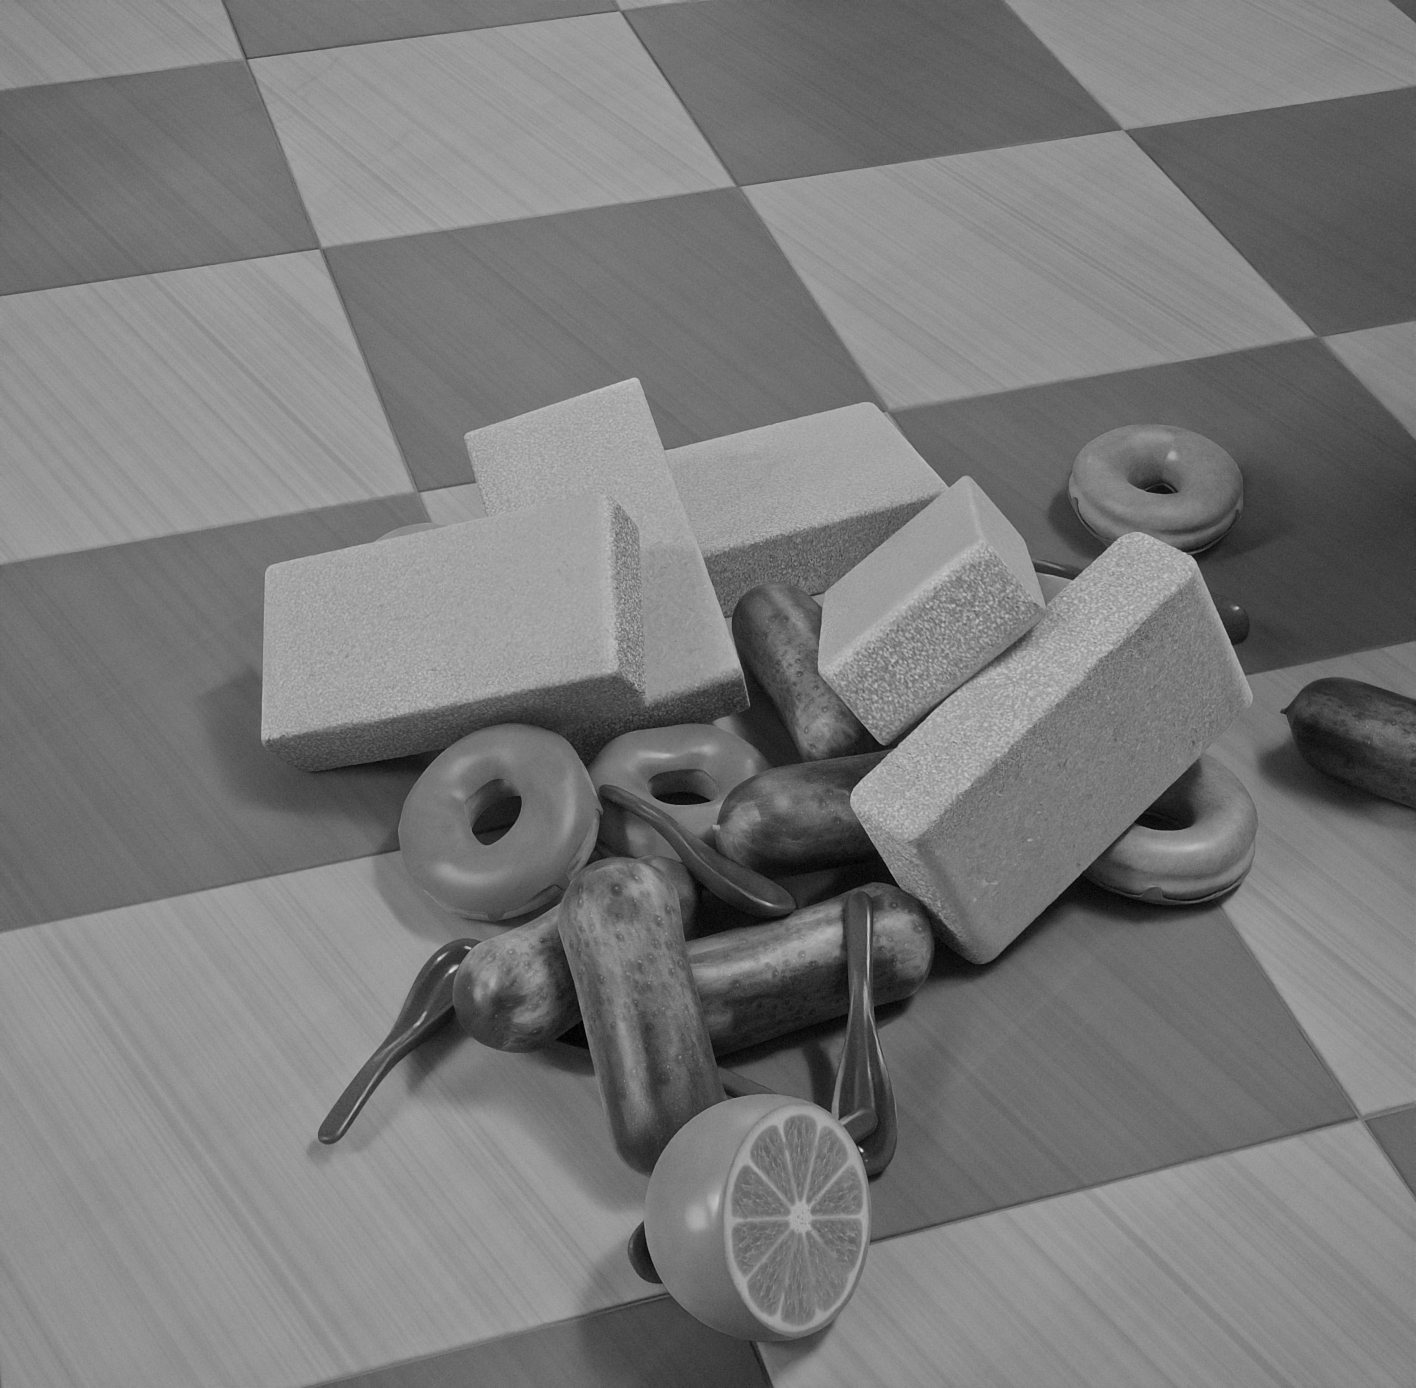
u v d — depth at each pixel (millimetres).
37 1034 1195
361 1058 1184
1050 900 1227
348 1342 1063
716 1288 1013
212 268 1735
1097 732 1200
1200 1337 1068
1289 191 1829
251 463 1556
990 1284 1088
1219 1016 1209
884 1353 1060
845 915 1182
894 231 1780
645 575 1334
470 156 1861
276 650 1315
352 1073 1177
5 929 1249
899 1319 1074
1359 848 1299
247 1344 1062
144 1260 1095
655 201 1811
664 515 1349
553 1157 1140
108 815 1311
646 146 1875
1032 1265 1096
